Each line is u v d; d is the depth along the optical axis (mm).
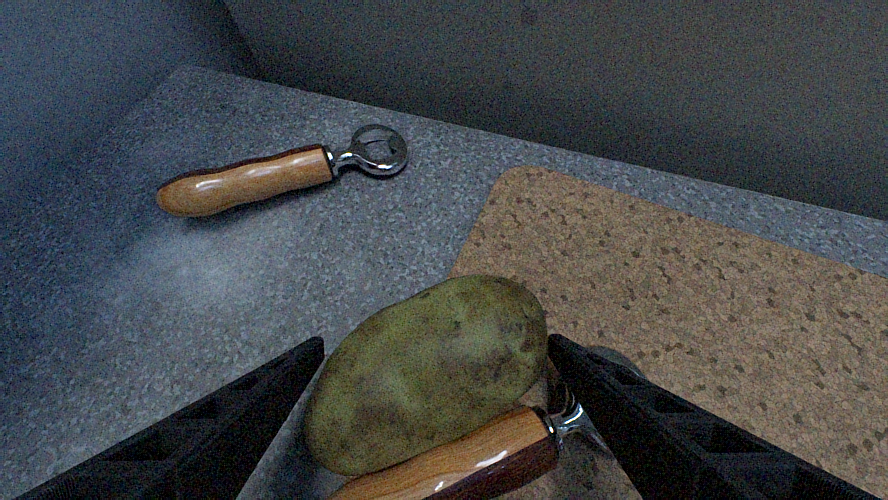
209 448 66
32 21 210
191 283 181
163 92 260
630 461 77
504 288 122
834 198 213
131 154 229
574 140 244
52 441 147
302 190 208
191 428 69
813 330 152
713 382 144
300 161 187
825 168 198
